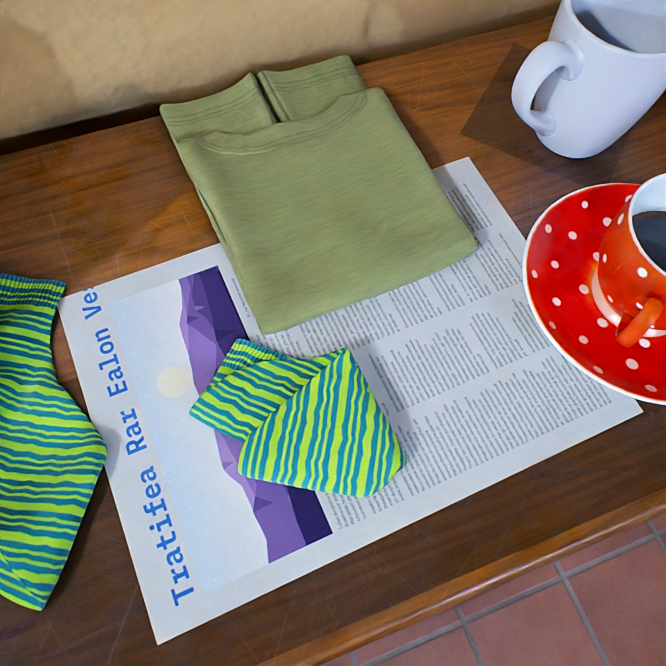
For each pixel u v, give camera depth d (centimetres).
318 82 46.1
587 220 40.4
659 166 44.3
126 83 44.4
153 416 34.9
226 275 39.1
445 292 39.1
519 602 107.1
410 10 48.2
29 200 41.1
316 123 44.0
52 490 31.9
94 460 32.7
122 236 40.2
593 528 33.2
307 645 30.3
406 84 47.0
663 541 112.4
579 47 36.0
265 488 33.4
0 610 30.5
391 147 42.4
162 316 37.7
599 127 39.9
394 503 33.3
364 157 42.3
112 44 41.4
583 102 38.5
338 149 42.6
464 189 42.7
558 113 40.5
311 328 37.7
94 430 34.1
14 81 41.1
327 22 46.3
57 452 33.6
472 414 35.7
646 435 35.6
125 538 32.1
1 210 40.7
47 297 37.4
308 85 46.0
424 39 51.4
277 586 31.3
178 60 44.4
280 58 47.6
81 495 31.8
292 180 41.3
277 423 33.8
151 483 33.3
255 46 45.8
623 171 44.0
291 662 29.9
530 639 104.7
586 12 40.5
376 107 44.3
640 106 38.3
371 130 43.5
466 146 44.5
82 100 44.3
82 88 43.5
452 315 38.4
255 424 34.2
